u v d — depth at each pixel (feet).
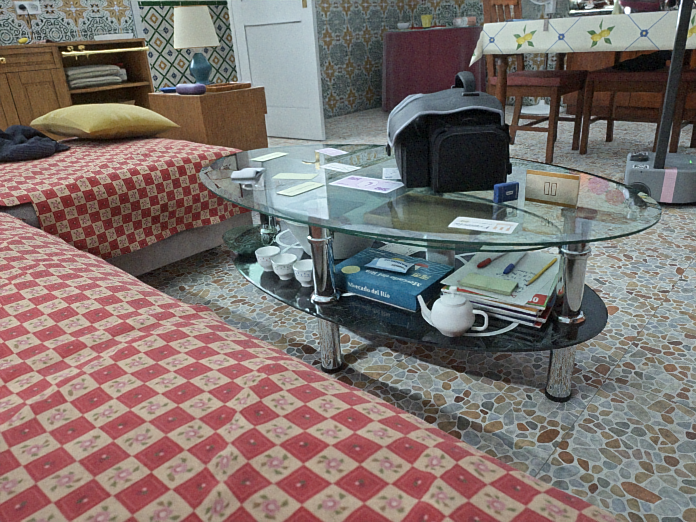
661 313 4.749
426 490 1.350
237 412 1.620
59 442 1.575
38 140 6.038
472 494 1.348
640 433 3.408
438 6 17.648
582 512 1.356
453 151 3.441
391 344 4.550
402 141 3.686
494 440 3.430
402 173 3.745
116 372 1.896
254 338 2.305
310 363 4.361
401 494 1.340
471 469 1.452
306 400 1.734
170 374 1.873
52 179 4.901
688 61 9.819
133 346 2.065
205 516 1.277
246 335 2.311
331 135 14.075
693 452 3.235
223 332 2.268
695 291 5.082
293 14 12.529
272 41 13.257
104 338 2.200
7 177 4.992
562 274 3.395
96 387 1.816
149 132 6.782
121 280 2.845
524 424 3.549
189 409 1.669
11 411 1.756
